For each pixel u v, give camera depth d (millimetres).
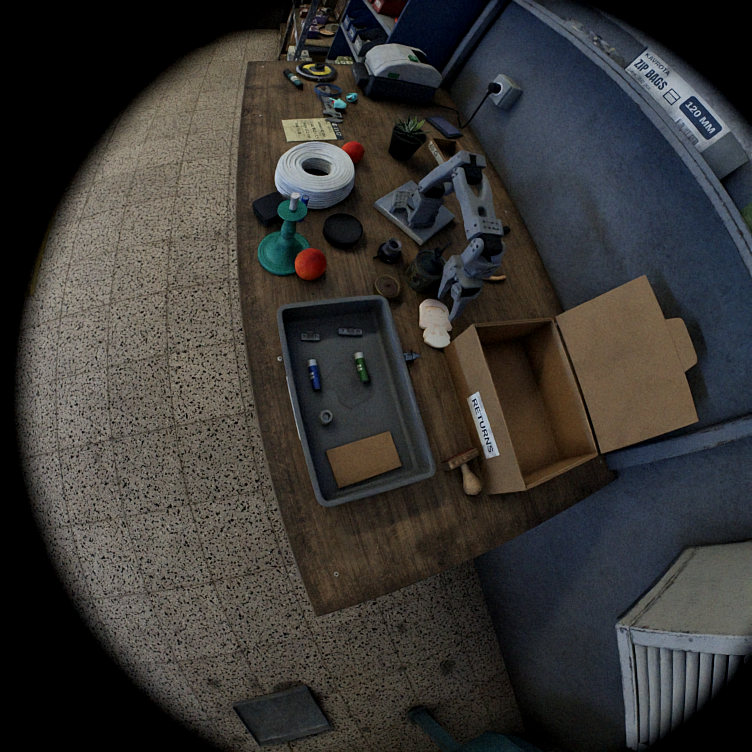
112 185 1195
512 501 668
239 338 1370
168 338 1229
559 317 690
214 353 1308
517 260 869
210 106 1578
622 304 605
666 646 385
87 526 872
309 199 631
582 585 969
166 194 1344
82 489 902
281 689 1016
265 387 538
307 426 546
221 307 1365
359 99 838
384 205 718
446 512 607
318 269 586
